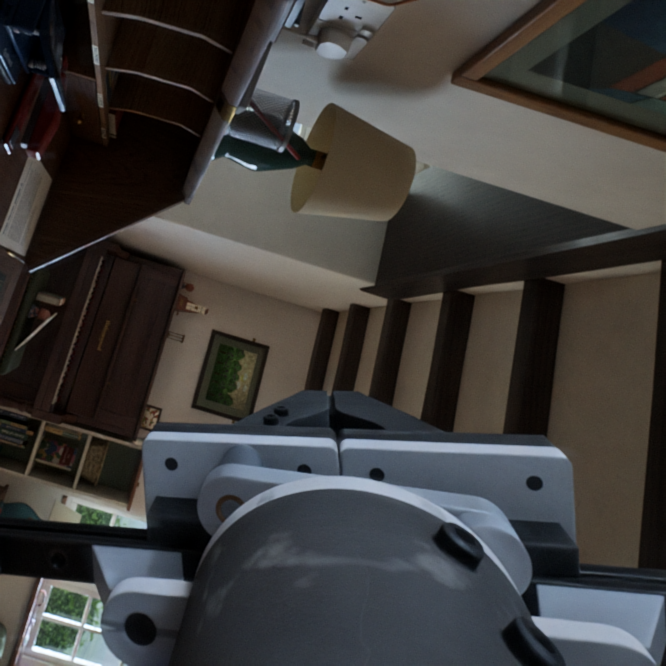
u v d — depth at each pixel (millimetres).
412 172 949
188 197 1046
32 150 678
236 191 2567
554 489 108
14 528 127
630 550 1295
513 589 83
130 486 3359
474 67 831
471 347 2116
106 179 1064
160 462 125
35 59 615
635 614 92
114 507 3424
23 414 3224
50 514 3129
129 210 1055
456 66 876
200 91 809
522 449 111
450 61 869
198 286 3784
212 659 65
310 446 118
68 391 3164
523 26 726
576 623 87
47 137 689
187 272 3798
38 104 704
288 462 119
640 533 1196
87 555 119
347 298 3047
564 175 1105
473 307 2182
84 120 976
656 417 1242
